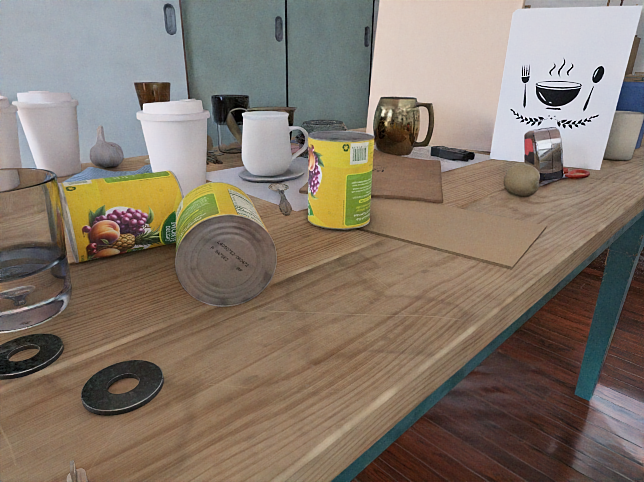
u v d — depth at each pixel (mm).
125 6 2091
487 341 351
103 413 237
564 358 1512
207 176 749
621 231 942
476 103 994
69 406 244
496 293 373
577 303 1869
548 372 1441
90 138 2139
